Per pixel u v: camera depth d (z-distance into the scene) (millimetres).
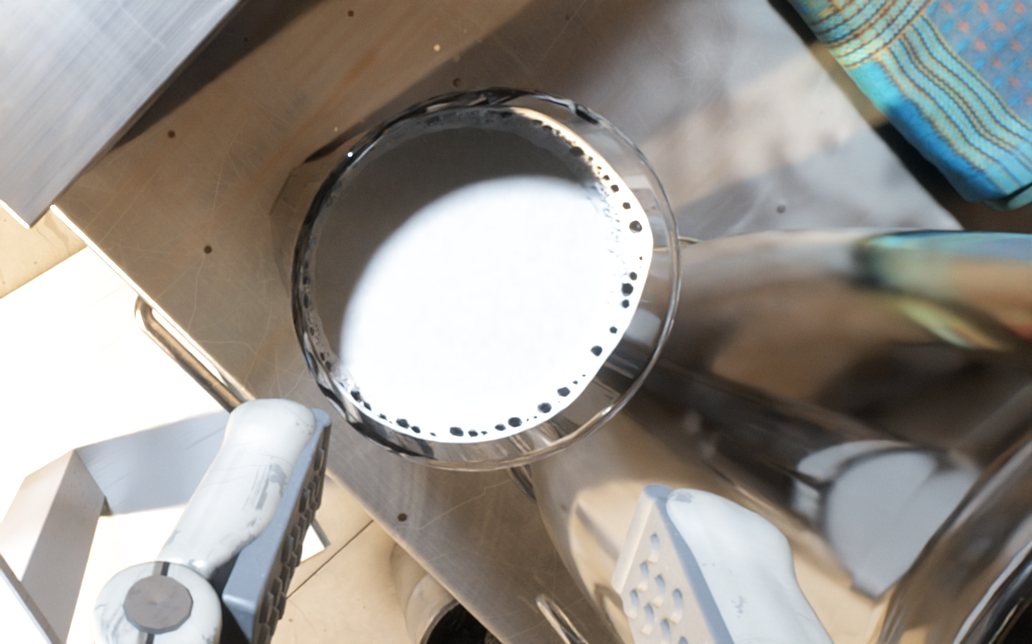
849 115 276
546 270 162
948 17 256
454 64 275
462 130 157
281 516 76
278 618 75
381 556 1202
